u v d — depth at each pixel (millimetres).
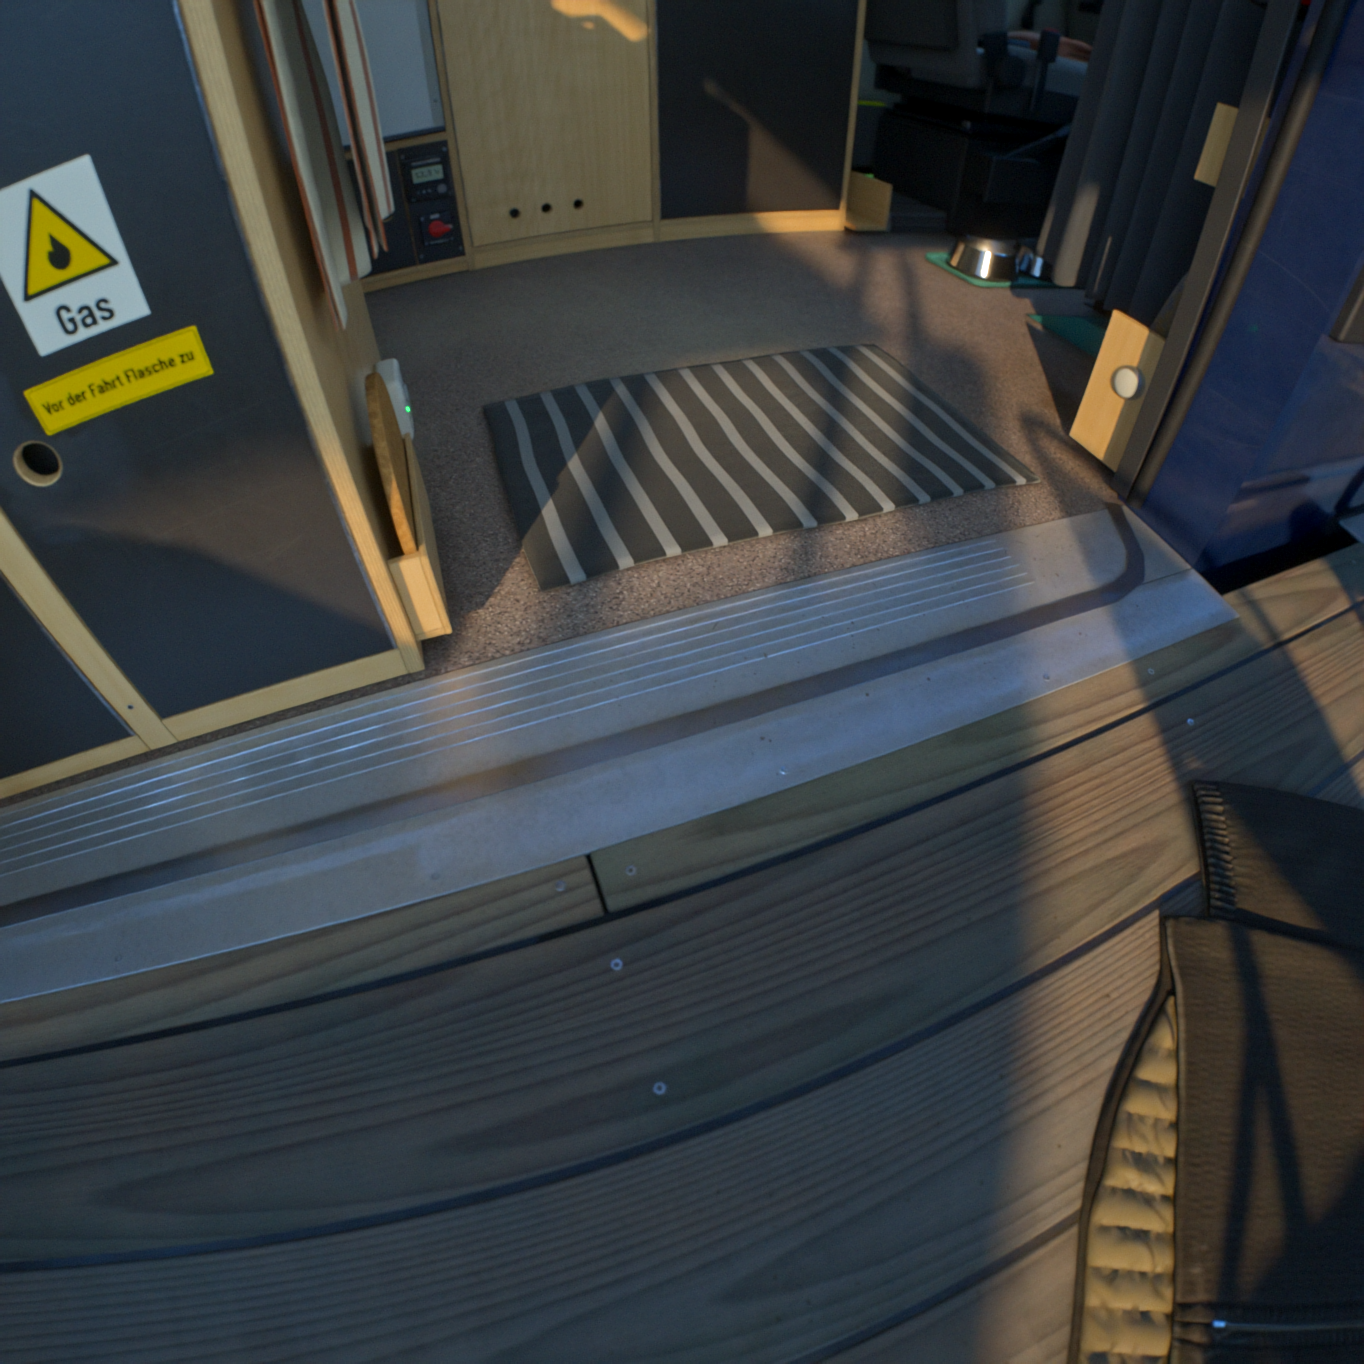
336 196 422
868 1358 277
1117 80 660
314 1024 404
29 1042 375
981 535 703
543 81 1063
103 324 298
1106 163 764
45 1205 305
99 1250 293
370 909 456
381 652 568
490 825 499
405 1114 371
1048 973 416
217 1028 398
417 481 612
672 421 846
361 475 485
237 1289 293
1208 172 490
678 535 692
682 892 469
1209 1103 330
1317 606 639
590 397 888
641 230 1373
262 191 290
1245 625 618
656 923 452
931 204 1547
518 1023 410
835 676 579
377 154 408
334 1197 335
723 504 725
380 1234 323
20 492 341
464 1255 319
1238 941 395
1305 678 569
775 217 1430
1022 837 480
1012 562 674
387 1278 307
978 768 520
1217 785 486
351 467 446
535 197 1245
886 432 829
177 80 226
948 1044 391
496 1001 419
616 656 600
